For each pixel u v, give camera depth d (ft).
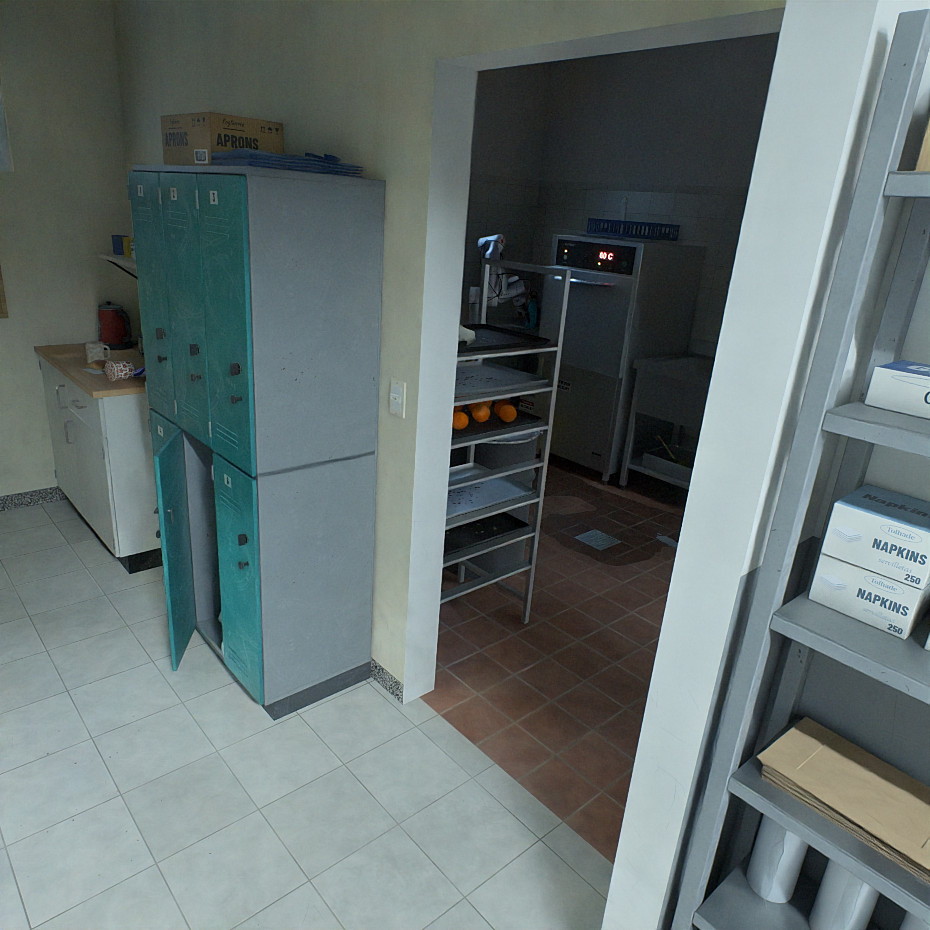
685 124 15.447
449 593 9.103
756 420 3.546
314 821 6.797
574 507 14.646
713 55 14.717
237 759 7.470
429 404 7.263
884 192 2.973
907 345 3.785
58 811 6.694
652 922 4.729
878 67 3.022
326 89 7.359
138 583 10.627
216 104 9.275
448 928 5.883
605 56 16.620
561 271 8.638
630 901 4.850
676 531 13.869
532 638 10.003
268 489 7.052
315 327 6.841
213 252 6.622
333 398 7.234
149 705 8.149
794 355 3.358
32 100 11.053
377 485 8.007
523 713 8.486
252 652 7.743
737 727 3.977
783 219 3.271
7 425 12.211
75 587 10.397
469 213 17.529
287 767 7.415
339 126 7.304
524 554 12.456
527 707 8.594
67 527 12.172
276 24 7.848
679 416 14.301
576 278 15.201
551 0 5.081
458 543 9.303
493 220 18.121
